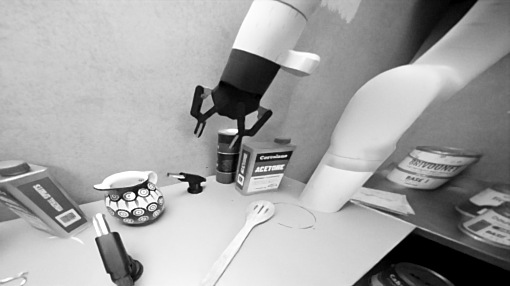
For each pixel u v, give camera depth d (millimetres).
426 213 534
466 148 663
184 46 309
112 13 245
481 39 189
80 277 240
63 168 346
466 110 632
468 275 751
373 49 546
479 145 637
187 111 390
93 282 234
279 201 421
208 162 527
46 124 289
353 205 404
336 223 345
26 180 228
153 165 441
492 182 631
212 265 257
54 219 275
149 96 335
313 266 255
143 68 302
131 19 257
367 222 347
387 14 481
